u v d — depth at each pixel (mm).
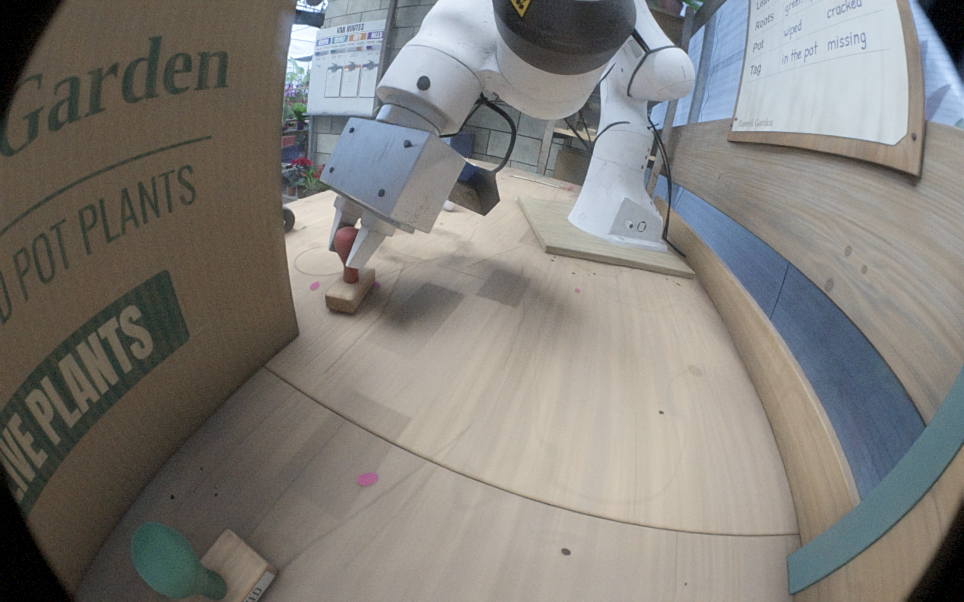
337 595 96
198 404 143
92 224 59
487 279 392
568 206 757
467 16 209
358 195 246
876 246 149
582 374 273
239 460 140
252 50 112
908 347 91
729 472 186
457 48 219
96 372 67
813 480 138
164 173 94
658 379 280
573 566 130
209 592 53
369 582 107
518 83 231
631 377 278
